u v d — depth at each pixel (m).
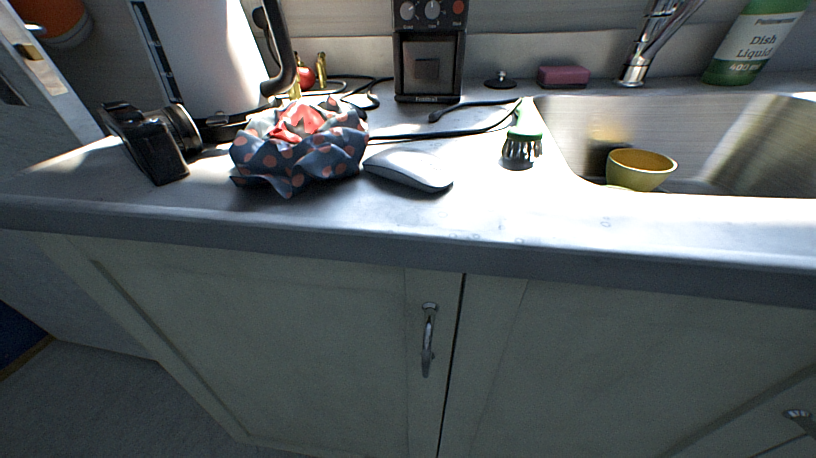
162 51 0.400
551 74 0.602
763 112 0.545
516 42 0.649
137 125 0.323
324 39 0.709
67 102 0.516
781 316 0.280
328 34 0.715
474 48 0.669
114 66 0.857
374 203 0.314
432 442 0.620
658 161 0.580
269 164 0.340
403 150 0.353
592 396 0.429
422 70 0.515
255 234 0.302
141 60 0.833
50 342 1.265
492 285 0.318
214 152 0.430
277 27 0.413
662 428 0.446
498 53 0.667
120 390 1.100
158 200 0.335
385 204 0.312
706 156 0.606
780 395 0.344
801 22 0.574
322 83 0.674
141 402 1.064
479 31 0.662
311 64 0.747
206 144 0.454
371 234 0.277
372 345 0.445
